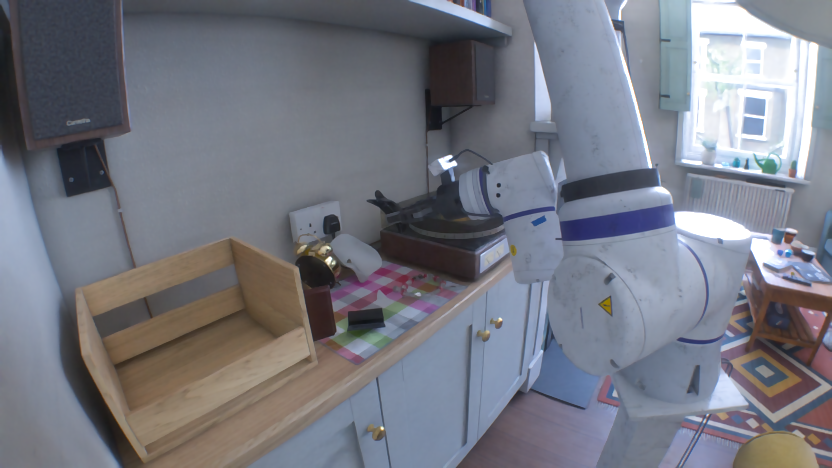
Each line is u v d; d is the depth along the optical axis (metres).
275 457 0.484
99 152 0.512
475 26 0.986
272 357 0.542
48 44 0.290
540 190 0.612
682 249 0.415
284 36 0.779
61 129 0.329
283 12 0.714
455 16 0.870
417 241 0.992
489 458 1.193
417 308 0.812
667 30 2.523
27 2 0.255
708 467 0.960
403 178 1.225
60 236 0.477
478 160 1.354
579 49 0.400
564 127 0.437
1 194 0.257
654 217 0.368
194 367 0.577
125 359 0.545
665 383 0.486
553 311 0.473
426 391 0.826
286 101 0.828
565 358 1.712
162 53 0.570
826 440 0.870
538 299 1.374
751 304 1.691
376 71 1.039
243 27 0.692
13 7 0.246
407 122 1.190
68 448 0.204
